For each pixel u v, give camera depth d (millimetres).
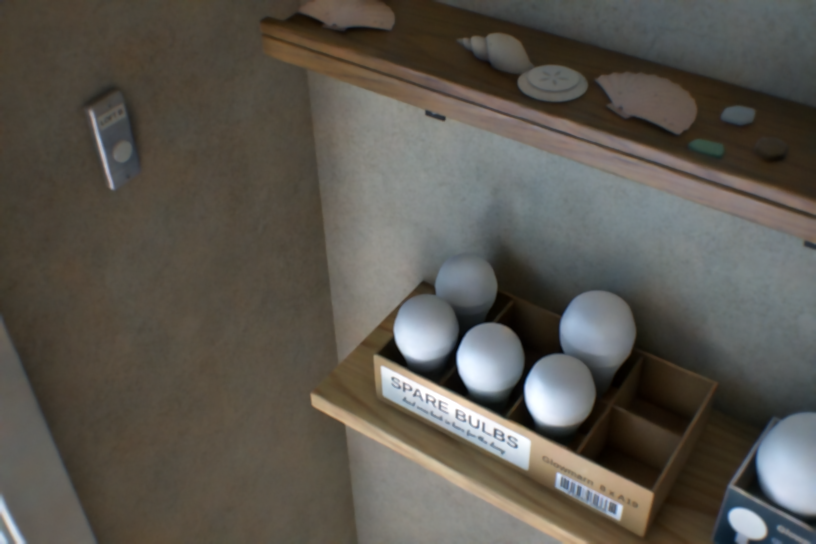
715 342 851
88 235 796
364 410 903
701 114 669
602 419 815
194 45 820
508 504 826
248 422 1112
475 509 1251
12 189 715
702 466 844
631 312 820
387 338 975
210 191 907
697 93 691
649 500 757
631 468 840
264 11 880
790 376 823
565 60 733
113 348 871
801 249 747
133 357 899
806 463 697
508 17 786
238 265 987
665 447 815
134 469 962
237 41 864
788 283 771
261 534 1237
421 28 779
